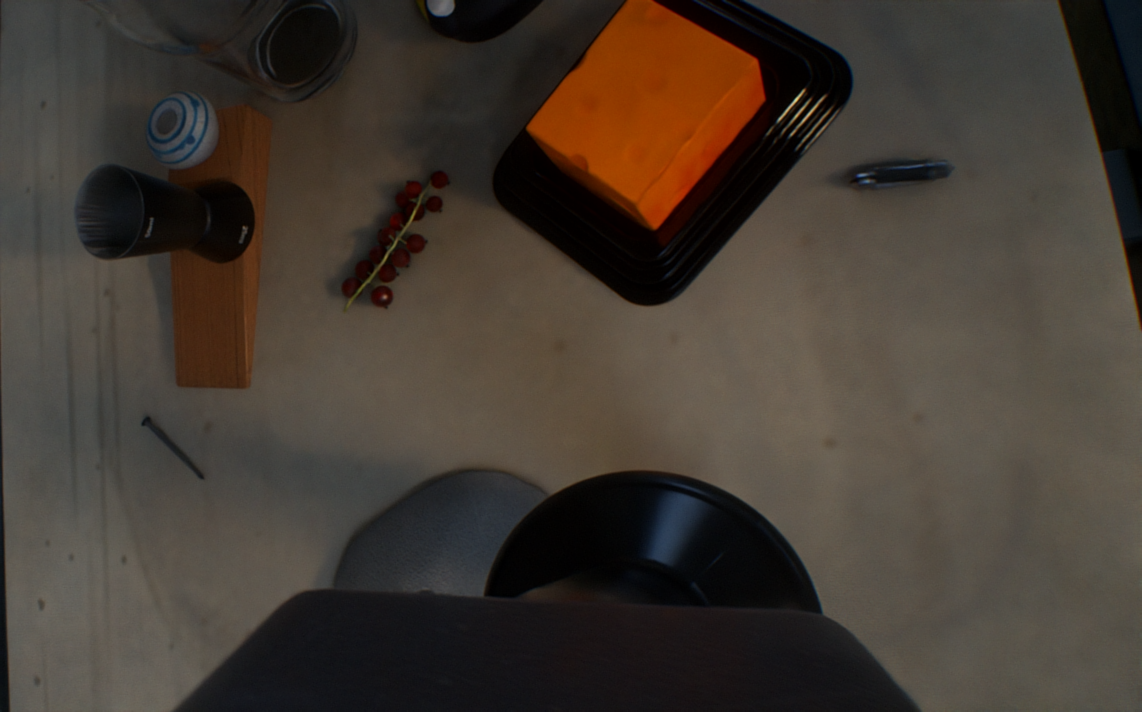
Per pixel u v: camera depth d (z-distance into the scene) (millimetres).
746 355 327
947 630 281
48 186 564
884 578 294
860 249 308
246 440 456
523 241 382
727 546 171
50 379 545
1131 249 301
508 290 384
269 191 463
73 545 521
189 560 470
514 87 391
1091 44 309
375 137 429
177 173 468
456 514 369
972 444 283
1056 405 269
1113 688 252
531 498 362
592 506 188
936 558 285
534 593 133
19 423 558
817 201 317
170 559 478
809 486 311
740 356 329
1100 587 257
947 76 294
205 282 464
